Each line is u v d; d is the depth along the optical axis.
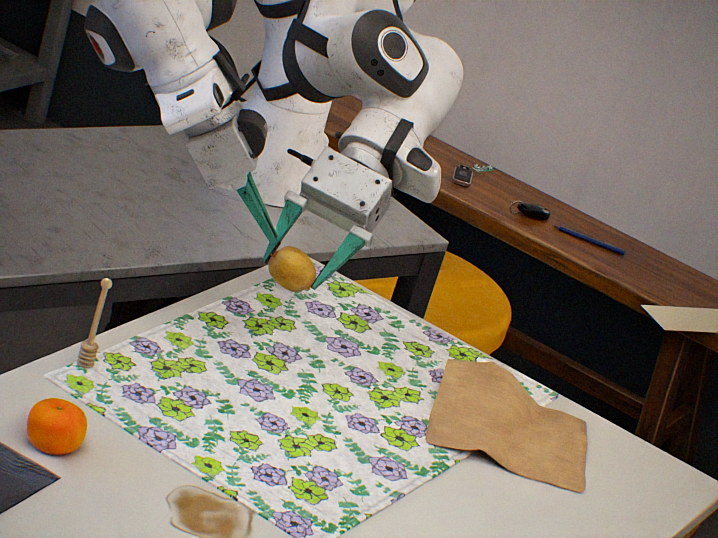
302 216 2.977
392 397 2.495
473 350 2.664
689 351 3.926
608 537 2.349
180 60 2.309
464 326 3.522
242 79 2.364
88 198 2.838
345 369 2.525
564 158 4.134
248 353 2.493
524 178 4.192
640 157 4.047
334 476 2.298
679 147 3.999
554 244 3.853
